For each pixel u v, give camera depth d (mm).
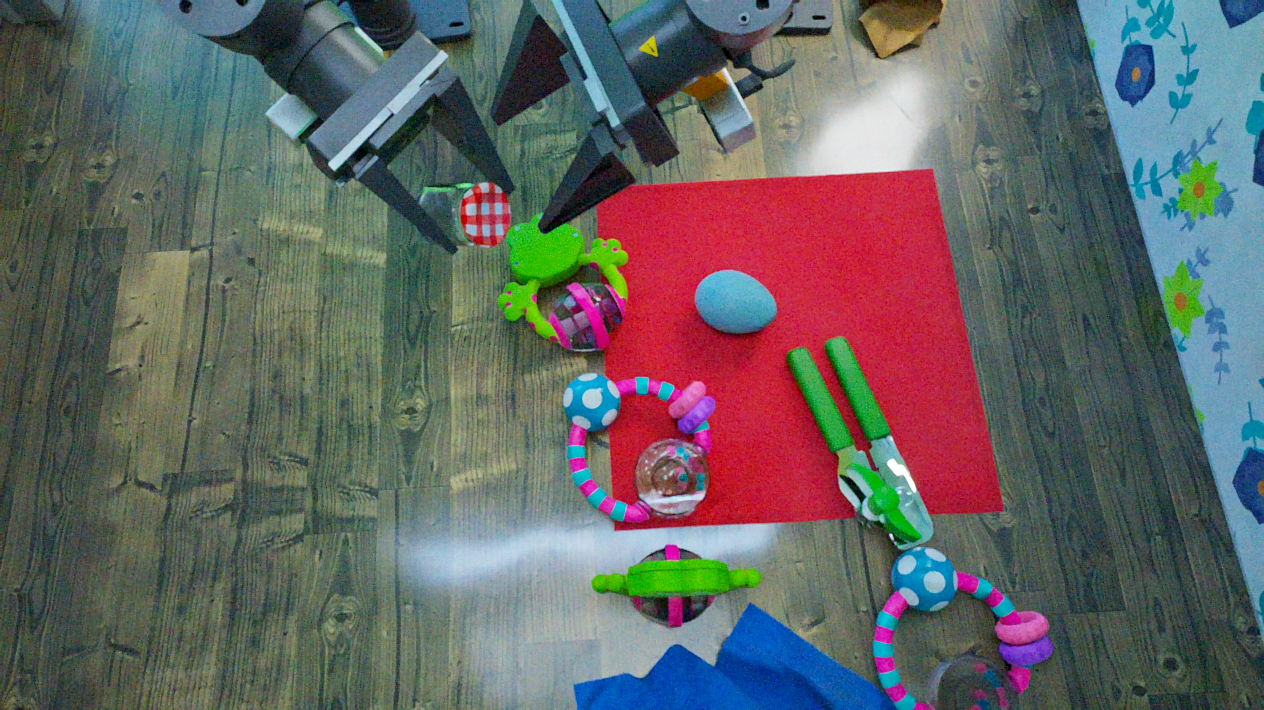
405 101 517
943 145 904
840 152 902
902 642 741
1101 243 866
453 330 836
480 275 855
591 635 743
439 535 771
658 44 497
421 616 748
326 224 874
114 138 907
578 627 745
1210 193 771
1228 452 768
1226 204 752
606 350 828
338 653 738
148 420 806
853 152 902
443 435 801
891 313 841
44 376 821
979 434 800
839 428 779
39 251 864
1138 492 784
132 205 881
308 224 874
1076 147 903
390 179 530
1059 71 935
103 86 929
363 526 774
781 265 858
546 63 564
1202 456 795
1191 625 746
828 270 856
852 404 795
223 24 442
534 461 793
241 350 829
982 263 859
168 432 803
